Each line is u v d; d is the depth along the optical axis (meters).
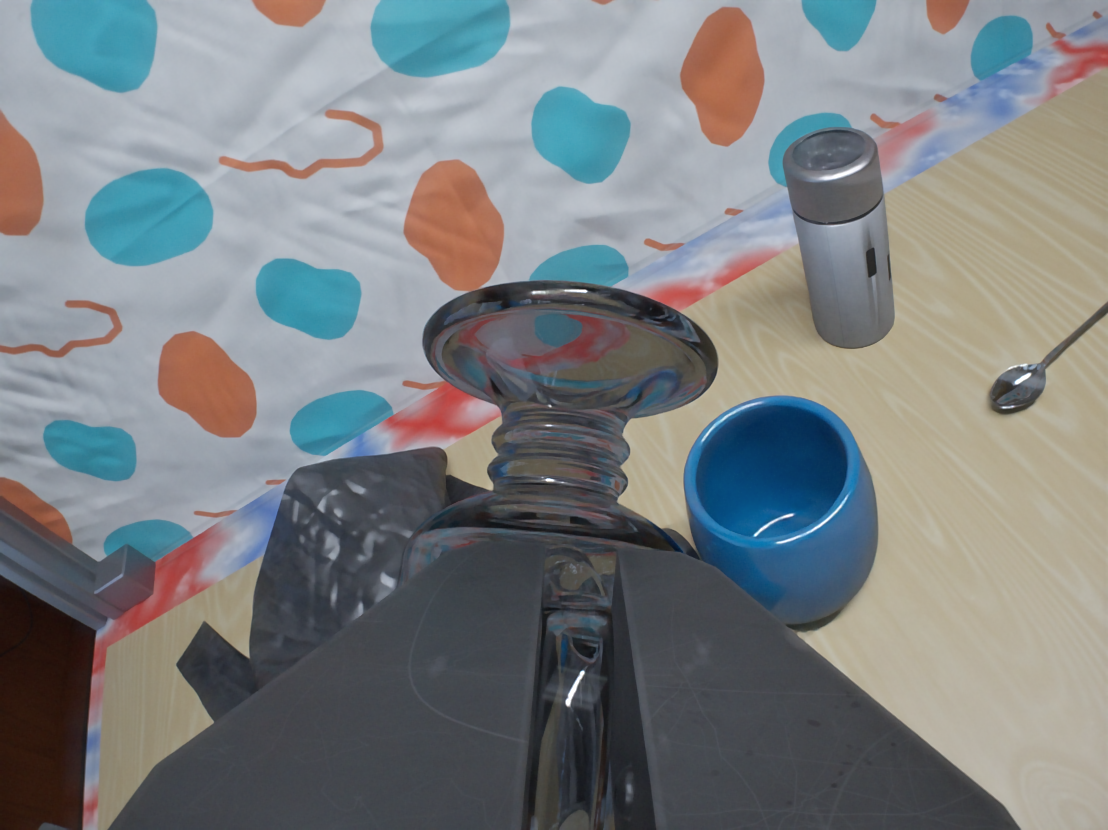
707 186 0.504
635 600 0.092
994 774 0.238
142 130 0.351
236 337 0.456
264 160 0.389
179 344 0.443
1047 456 0.311
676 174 0.489
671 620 0.087
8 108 0.312
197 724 0.421
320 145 0.395
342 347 0.490
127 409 0.458
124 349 0.430
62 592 0.501
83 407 0.444
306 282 0.449
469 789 0.056
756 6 0.423
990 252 0.403
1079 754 0.227
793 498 0.343
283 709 0.064
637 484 0.407
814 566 0.255
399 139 0.410
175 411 0.474
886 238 0.352
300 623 0.385
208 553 0.532
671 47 0.426
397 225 0.446
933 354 0.377
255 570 0.493
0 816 1.031
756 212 0.521
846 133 0.334
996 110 0.486
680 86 0.446
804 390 0.399
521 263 0.495
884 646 0.293
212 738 0.059
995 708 0.254
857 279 0.360
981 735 0.250
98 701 0.476
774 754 0.062
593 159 0.461
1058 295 0.362
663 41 0.422
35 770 1.165
